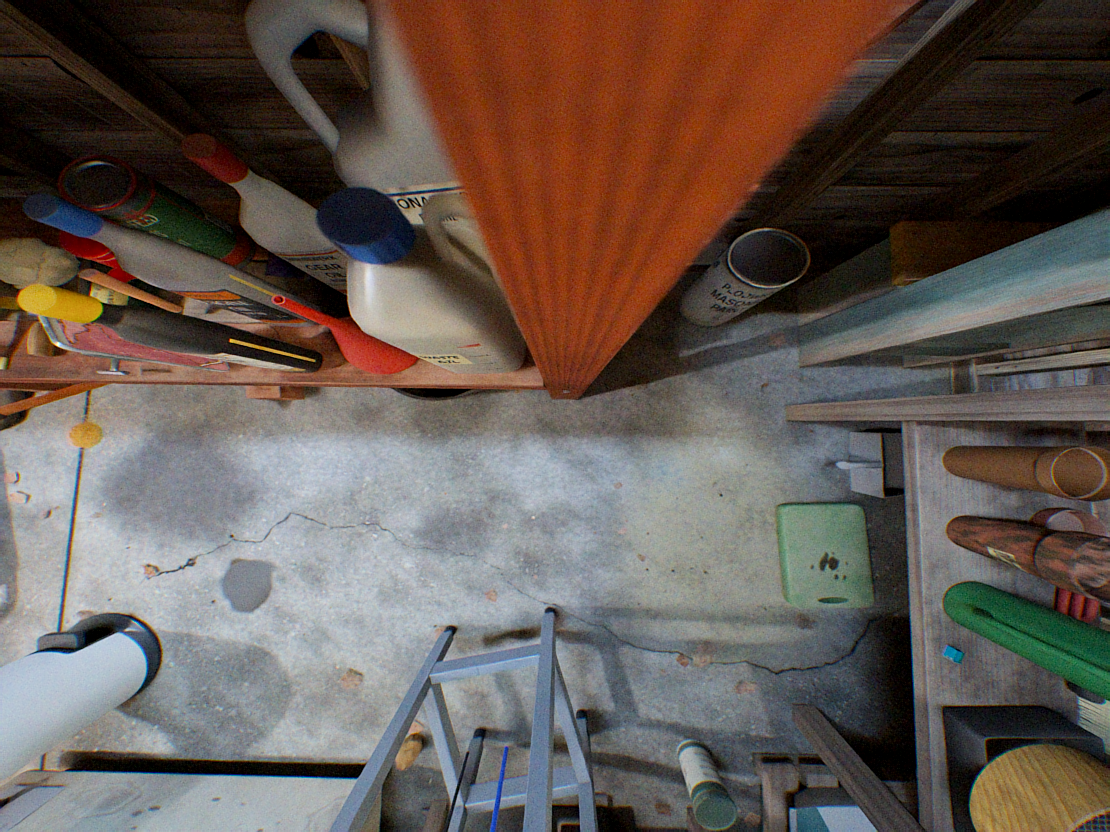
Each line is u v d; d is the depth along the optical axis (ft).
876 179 1.653
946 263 1.587
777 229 1.661
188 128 1.284
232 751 2.187
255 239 0.985
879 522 2.250
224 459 2.320
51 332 0.943
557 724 2.180
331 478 2.304
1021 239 1.592
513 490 2.287
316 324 1.426
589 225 0.250
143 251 0.843
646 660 2.202
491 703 2.192
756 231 1.669
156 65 1.157
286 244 1.000
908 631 2.200
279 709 2.202
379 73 0.654
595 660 2.205
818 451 2.286
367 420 2.329
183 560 2.274
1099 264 1.029
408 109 0.707
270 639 2.233
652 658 2.203
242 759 2.183
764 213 1.826
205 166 0.722
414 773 2.167
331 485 2.300
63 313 0.706
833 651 2.195
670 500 2.272
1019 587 1.545
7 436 2.345
